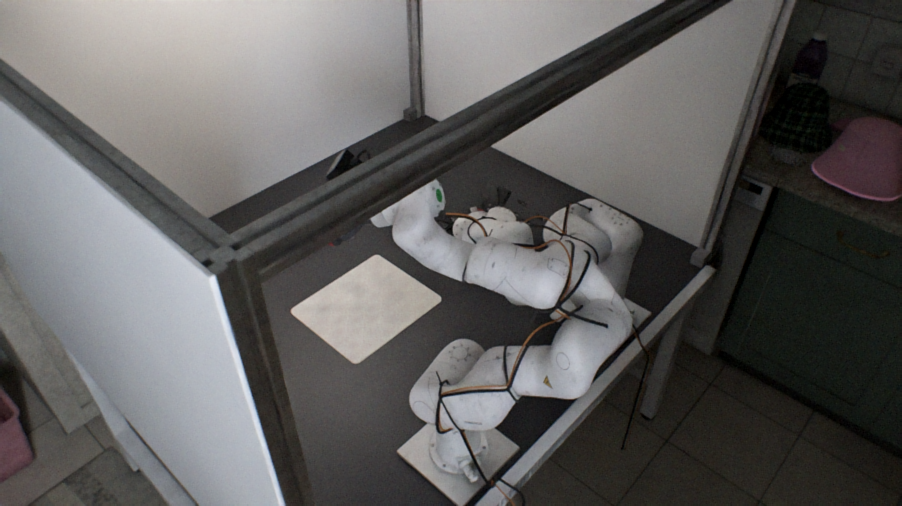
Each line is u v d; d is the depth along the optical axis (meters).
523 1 1.997
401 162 0.724
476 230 1.469
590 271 1.114
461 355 1.250
